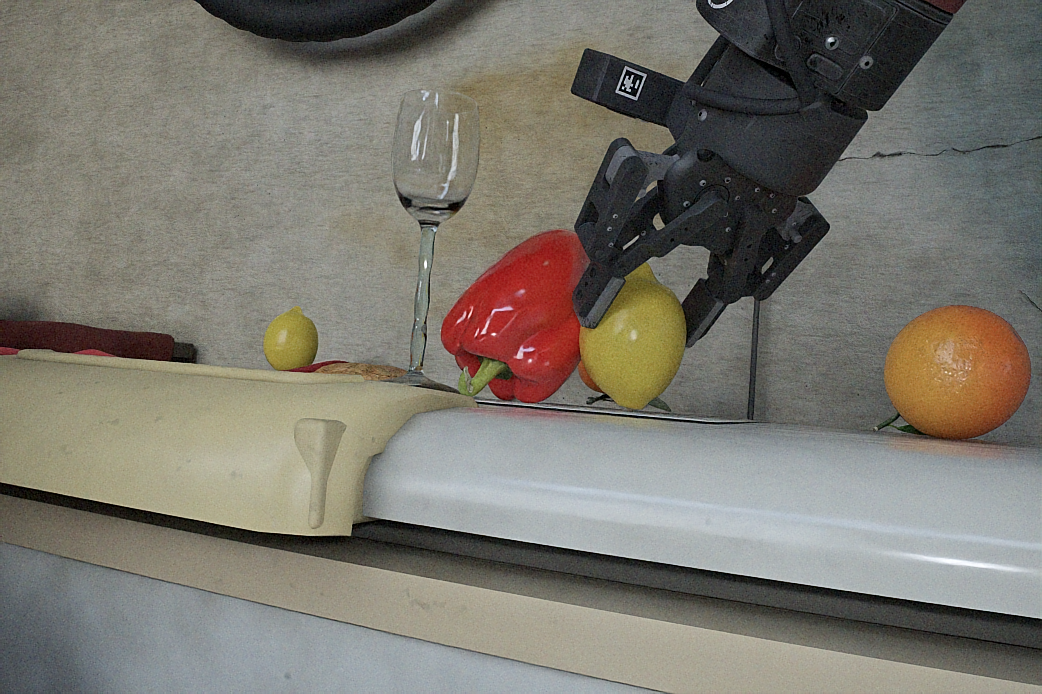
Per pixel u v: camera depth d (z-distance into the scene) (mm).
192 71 1382
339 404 286
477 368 563
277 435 273
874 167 955
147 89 1420
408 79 1213
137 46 1438
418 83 1205
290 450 271
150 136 1407
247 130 1324
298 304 1257
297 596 299
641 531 250
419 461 286
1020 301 886
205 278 1333
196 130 1367
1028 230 888
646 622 250
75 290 1449
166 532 325
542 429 287
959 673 216
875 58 389
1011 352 430
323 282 1242
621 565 272
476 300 532
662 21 1069
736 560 239
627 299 502
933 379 437
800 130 413
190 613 322
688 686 244
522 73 1141
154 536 328
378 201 1216
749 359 993
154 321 1369
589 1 1111
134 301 1391
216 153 1346
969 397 430
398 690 284
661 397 1031
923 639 231
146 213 1396
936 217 925
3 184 1550
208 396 300
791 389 972
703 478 251
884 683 223
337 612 292
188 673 320
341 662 294
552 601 262
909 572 221
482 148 1156
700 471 254
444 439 290
